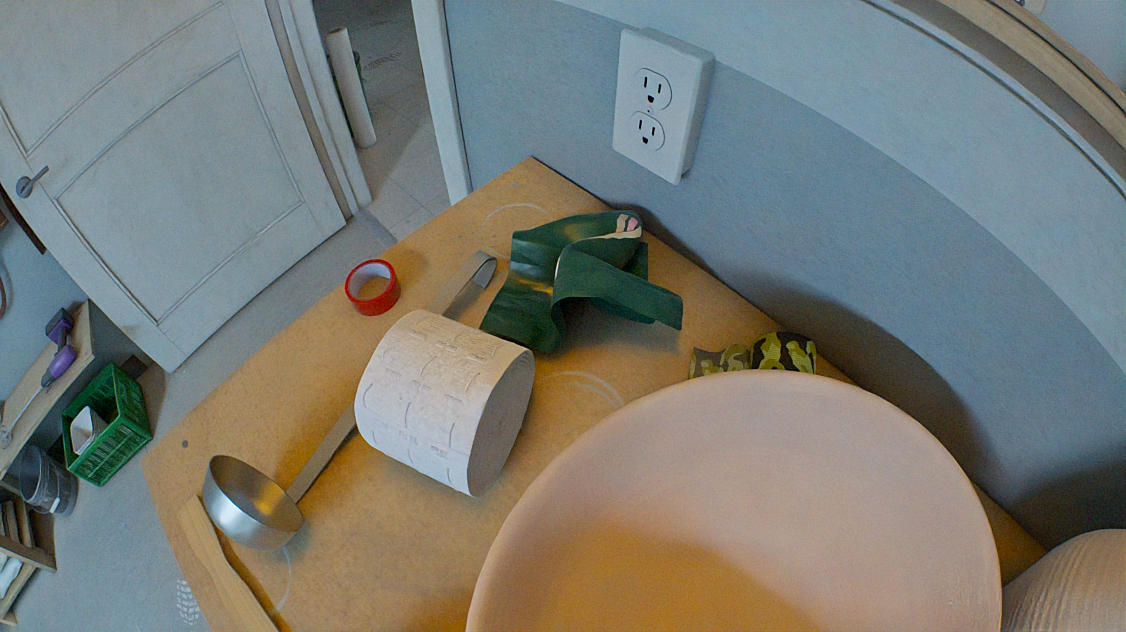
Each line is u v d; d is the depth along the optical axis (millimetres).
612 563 266
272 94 1157
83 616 664
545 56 418
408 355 272
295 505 297
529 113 494
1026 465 254
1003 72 147
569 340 398
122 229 927
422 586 278
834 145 273
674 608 264
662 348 395
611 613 254
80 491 955
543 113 477
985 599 163
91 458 924
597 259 355
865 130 249
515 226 472
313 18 1134
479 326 375
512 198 495
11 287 654
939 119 204
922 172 233
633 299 343
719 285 435
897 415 234
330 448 325
